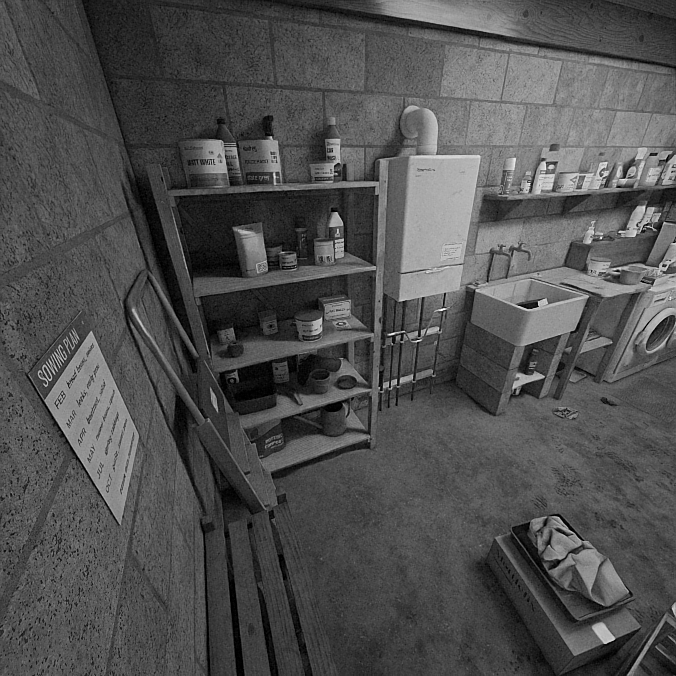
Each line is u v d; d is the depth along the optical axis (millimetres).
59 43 716
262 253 1391
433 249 1663
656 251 2711
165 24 1140
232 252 1570
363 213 1756
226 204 1468
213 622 866
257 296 1713
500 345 2152
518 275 2503
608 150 2303
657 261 2719
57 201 529
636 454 1981
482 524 1619
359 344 2155
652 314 2363
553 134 2043
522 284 2408
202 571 958
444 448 2071
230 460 1066
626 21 1855
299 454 1901
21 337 359
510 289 2377
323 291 1869
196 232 1468
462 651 1192
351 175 1590
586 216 2521
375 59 1454
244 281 1328
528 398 2496
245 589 934
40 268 432
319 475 1913
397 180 1506
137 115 1215
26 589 287
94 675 354
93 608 380
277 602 903
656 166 2367
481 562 1462
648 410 2323
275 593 923
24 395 344
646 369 2802
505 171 1889
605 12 1776
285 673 773
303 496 1790
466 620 1274
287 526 1099
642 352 2494
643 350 2476
